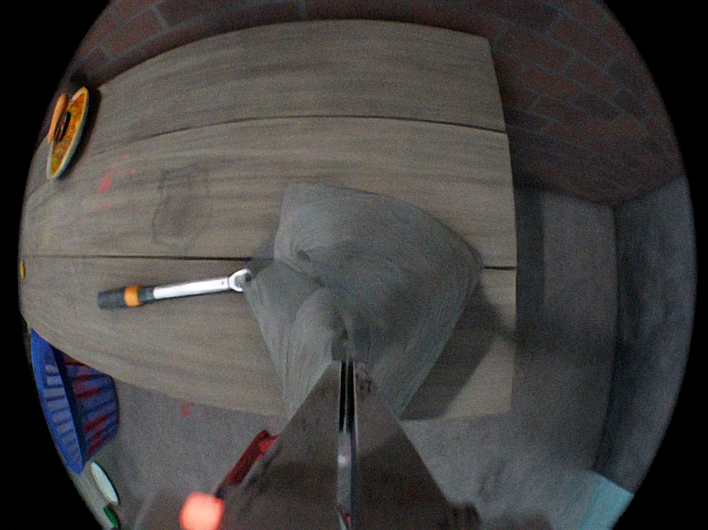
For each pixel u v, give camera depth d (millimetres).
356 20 426
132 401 1120
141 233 395
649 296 890
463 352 384
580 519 1053
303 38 422
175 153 405
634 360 961
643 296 942
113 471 1075
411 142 406
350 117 409
